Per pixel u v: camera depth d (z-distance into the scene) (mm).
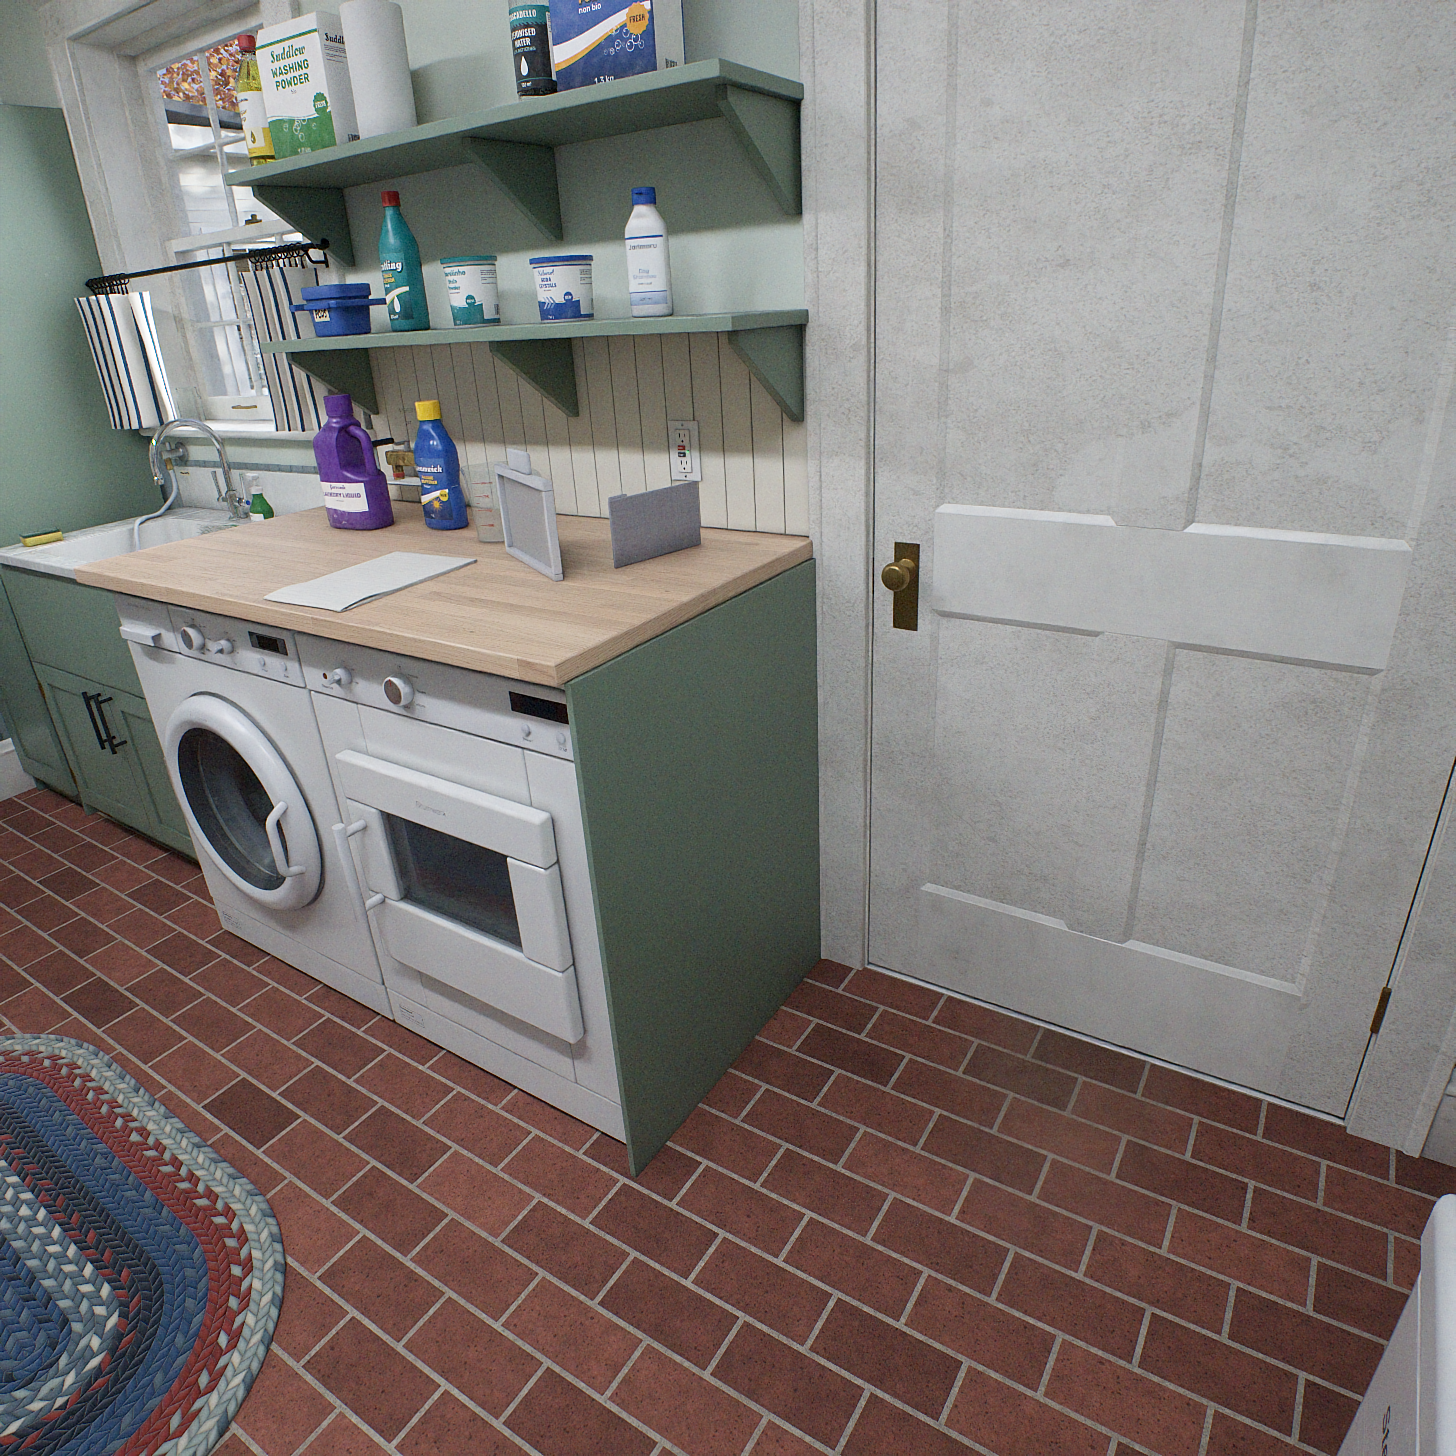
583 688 1279
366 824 1688
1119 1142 1649
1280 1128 1651
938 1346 1341
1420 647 1319
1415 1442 514
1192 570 1452
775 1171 1639
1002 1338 1344
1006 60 1332
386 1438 1256
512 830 1451
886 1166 1635
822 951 2157
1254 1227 1477
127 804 2689
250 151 1878
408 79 1712
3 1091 1872
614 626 1357
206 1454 1236
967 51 1354
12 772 3131
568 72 1445
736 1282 1451
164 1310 1428
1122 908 1734
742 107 1375
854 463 1672
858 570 1748
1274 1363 1280
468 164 1901
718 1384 1309
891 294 1545
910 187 1464
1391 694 1362
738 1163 1658
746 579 1596
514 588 1571
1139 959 1753
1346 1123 1643
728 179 1618
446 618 1437
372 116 1698
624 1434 1252
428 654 1365
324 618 1480
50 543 2563
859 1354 1336
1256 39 1168
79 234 2654
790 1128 1725
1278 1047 1665
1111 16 1243
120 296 2615
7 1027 2067
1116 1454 1190
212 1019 2070
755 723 1702
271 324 2235
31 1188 1648
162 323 2811
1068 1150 1641
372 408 2292
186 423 2527
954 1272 1445
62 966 2266
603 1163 1673
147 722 2394
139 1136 1755
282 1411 1292
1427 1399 501
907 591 1729
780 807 1849
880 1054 1882
